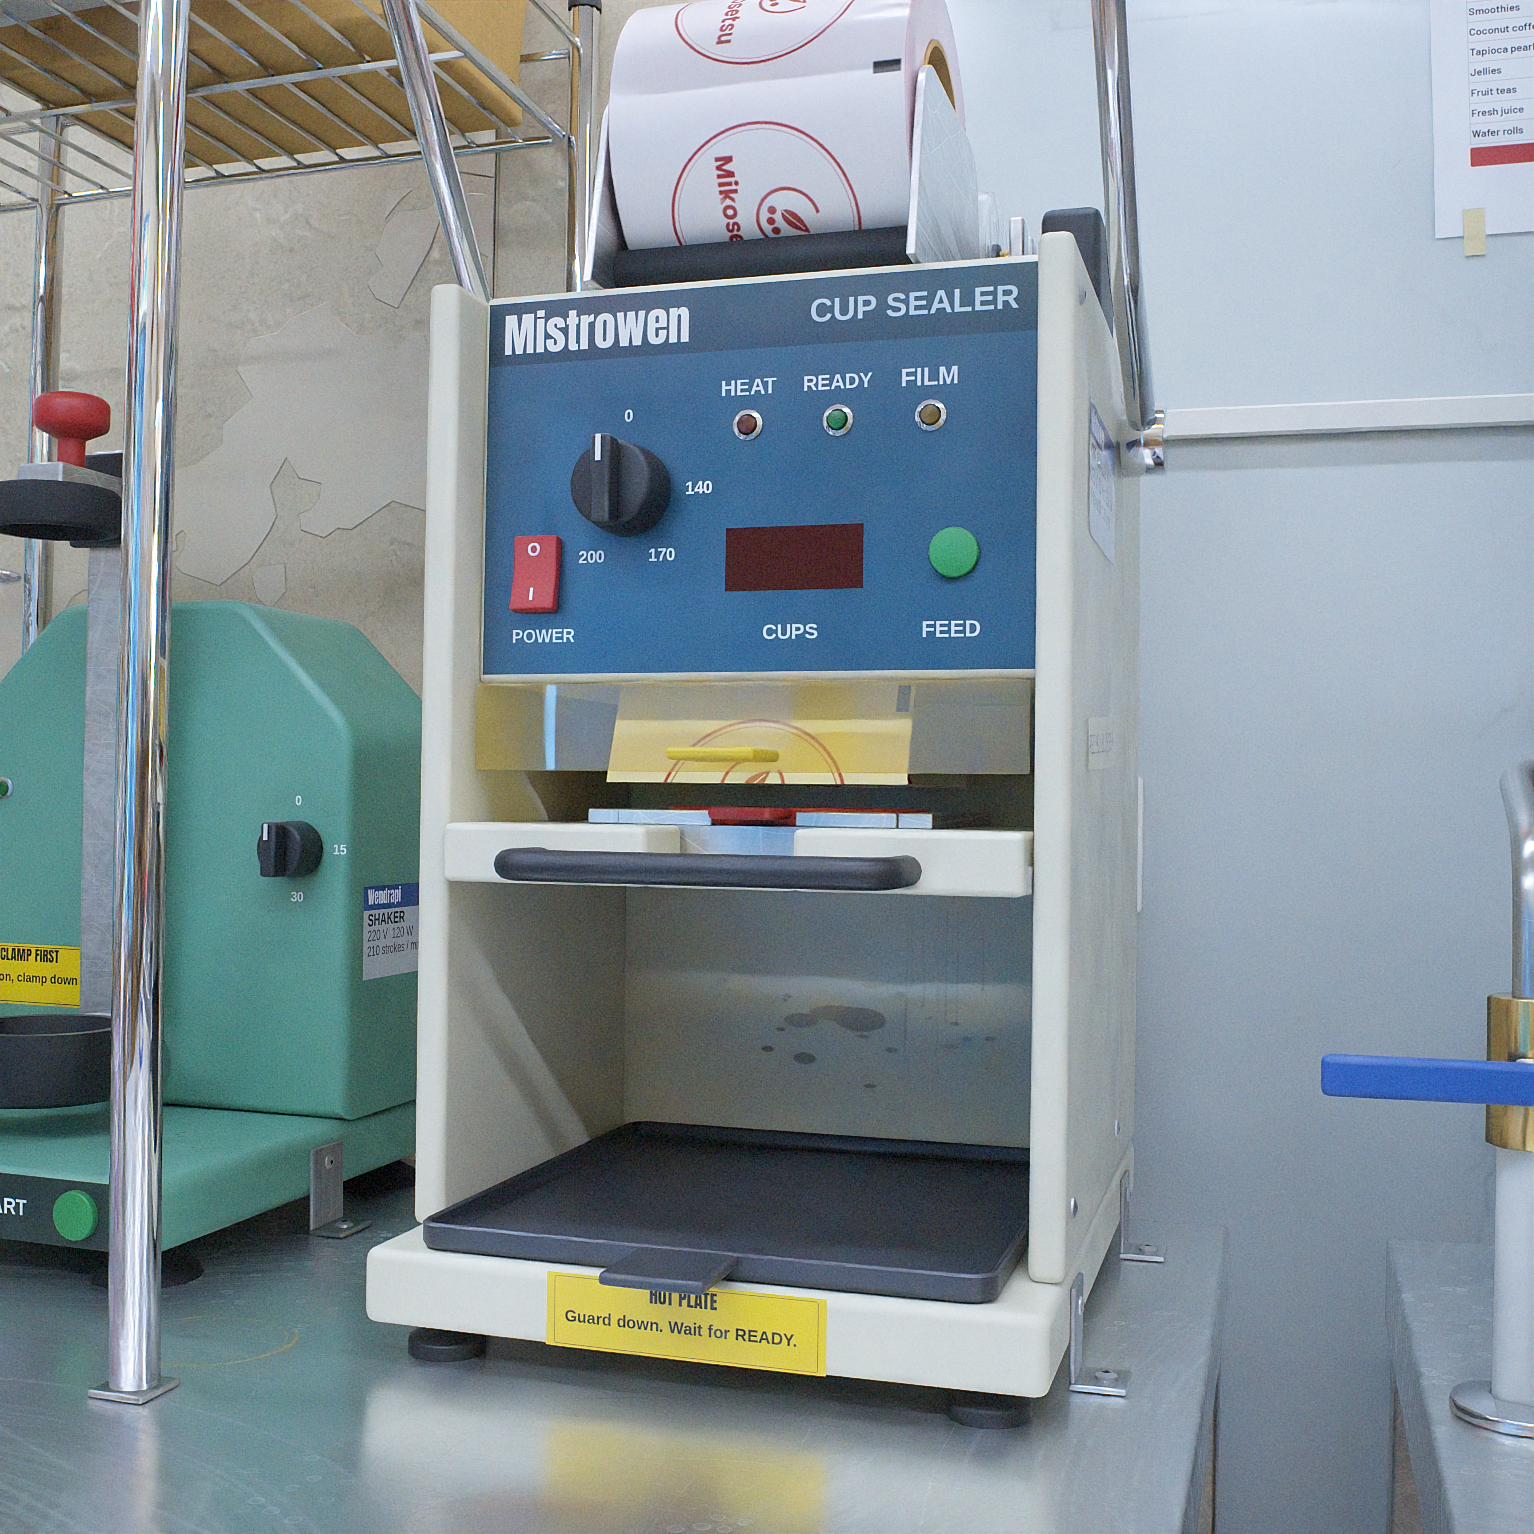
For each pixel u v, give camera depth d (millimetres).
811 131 695
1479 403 985
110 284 1286
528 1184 762
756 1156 842
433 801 709
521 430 728
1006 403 666
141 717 623
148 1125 622
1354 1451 1001
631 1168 810
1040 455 638
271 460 1238
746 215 719
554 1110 812
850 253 702
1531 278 987
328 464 1224
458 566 715
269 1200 826
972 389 670
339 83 943
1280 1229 1017
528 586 717
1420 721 1000
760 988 879
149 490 625
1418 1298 769
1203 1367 674
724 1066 884
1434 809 997
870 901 863
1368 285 1014
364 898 910
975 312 671
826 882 605
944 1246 673
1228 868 1031
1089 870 693
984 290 670
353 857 901
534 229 1049
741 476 698
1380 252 1013
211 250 1260
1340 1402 1004
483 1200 720
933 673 673
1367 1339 1000
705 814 713
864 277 684
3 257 1317
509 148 1029
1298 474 1024
